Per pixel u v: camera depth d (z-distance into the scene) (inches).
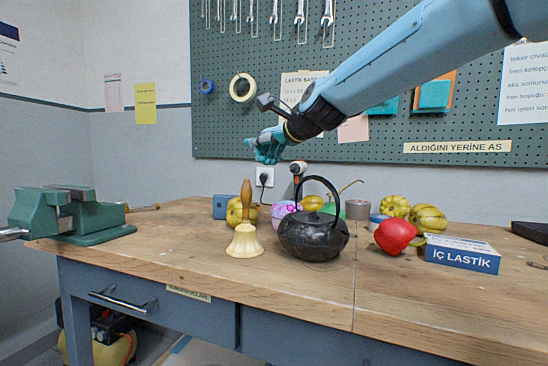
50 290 49.84
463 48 8.45
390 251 19.17
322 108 15.36
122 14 47.33
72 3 49.65
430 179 32.75
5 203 42.42
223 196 28.87
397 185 34.26
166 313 19.53
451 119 30.31
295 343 15.73
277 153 23.73
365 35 32.41
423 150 31.78
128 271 18.50
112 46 49.27
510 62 27.66
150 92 47.34
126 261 18.43
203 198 44.14
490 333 11.07
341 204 37.33
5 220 42.58
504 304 13.41
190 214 31.80
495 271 16.84
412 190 33.68
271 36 36.81
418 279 15.98
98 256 19.52
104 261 19.34
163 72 45.72
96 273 22.02
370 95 12.22
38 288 47.88
